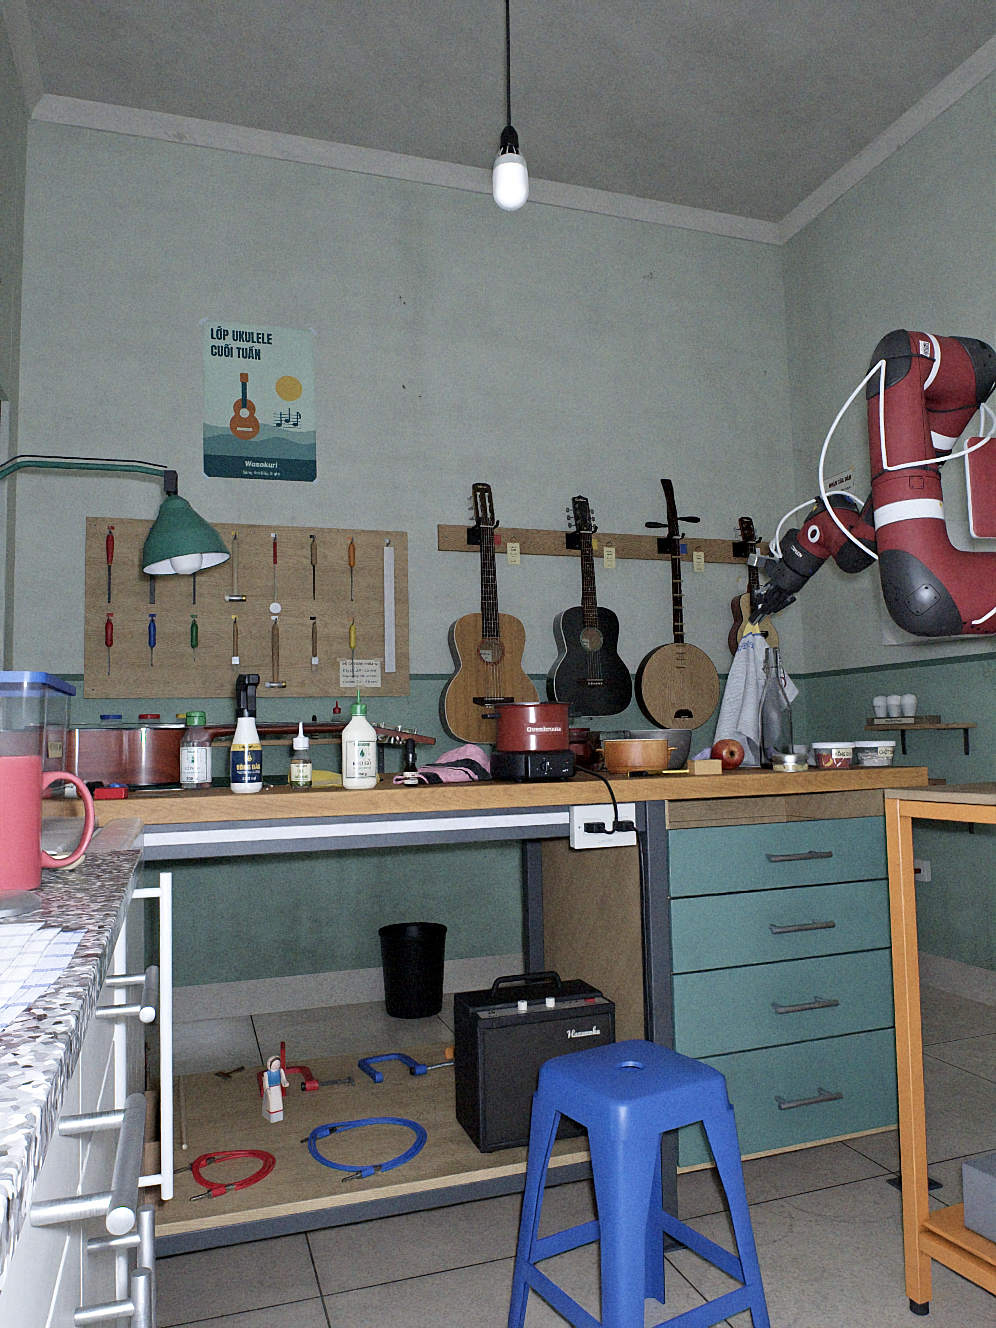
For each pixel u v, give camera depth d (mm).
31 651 3068
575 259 3843
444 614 3538
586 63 3098
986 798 1359
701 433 3970
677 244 4010
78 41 2929
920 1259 1457
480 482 3628
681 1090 1287
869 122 3426
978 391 1569
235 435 3338
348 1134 1740
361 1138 1721
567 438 3764
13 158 2949
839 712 3816
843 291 3790
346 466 3462
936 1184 1871
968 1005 3095
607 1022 1728
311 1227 1488
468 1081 1697
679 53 3058
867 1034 1852
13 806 657
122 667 3140
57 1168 484
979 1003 3113
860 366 3696
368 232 3563
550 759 1679
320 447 3436
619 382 3862
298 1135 1739
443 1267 1636
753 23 2928
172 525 1712
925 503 1457
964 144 3185
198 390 3310
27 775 669
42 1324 425
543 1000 1740
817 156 3632
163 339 3285
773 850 1815
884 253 3563
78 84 3125
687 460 3937
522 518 3673
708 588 3919
